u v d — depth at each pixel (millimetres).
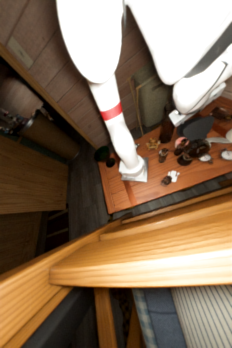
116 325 592
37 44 484
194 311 178
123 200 459
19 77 3565
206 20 78
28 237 1284
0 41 439
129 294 630
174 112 252
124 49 601
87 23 67
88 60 87
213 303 166
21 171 962
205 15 76
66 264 132
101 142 1381
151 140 436
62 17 66
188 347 179
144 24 86
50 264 138
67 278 114
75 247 192
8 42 448
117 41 83
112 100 219
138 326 327
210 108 424
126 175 454
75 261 134
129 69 708
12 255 1068
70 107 833
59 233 1202
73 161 1771
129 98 917
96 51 82
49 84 650
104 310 247
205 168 344
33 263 128
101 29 71
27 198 921
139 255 99
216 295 169
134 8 79
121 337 557
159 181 411
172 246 95
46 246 1226
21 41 459
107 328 228
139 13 80
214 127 382
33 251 1282
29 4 383
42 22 431
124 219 530
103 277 95
